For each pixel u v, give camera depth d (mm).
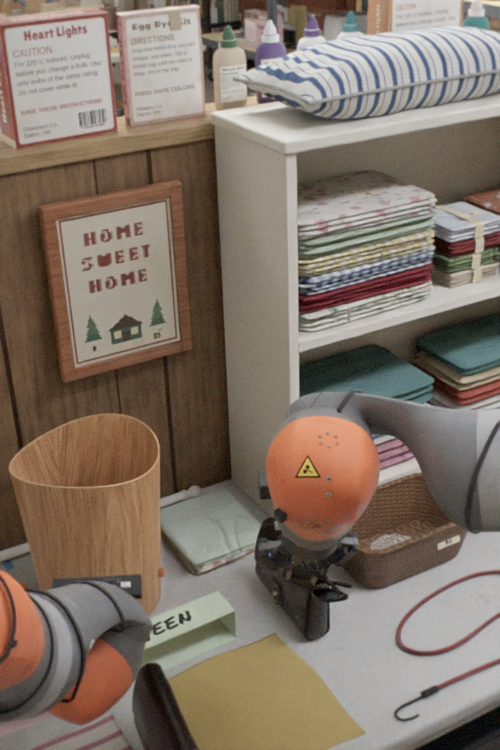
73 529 1588
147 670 1456
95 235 1735
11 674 879
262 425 1921
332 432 1103
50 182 1688
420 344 2145
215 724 1530
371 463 1101
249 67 9897
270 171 1641
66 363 1798
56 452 1776
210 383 2021
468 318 2280
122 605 1191
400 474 2012
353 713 1541
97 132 1724
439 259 1938
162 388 1969
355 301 1814
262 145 1630
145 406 1966
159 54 1740
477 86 1742
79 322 1786
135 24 1700
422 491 1944
